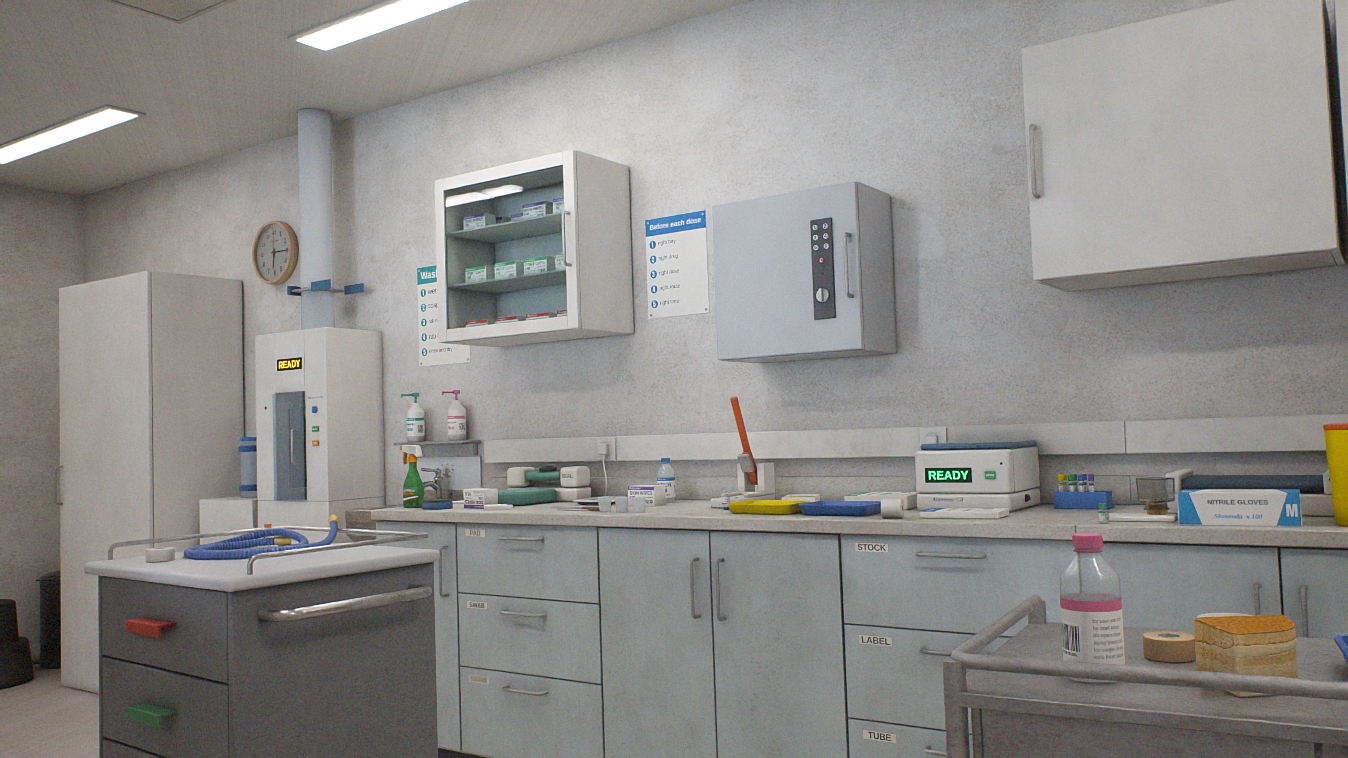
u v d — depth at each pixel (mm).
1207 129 2567
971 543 2594
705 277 3751
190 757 1967
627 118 3963
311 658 2006
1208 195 2563
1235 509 2311
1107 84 2698
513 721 3413
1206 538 2287
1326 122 2429
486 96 4372
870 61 3420
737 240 3369
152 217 5747
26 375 5852
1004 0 3182
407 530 3708
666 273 3845
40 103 4499
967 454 2869
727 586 2978
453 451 4433
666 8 3710
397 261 4651
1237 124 2531
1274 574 2232
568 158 3688
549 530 3346
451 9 3656
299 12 3638
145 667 2080
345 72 4246
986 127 3204
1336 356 2690
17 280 5841
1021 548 2526
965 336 3226
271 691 1939
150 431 4841
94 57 3991
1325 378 2702
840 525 2767
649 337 3885
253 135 5070
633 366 3922
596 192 3772
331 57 4074
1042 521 2547
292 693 1972
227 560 2154
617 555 3195
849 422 3434
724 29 3733
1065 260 2746
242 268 5283
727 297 3385
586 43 4018
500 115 4325
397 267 4650
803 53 3556
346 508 4484
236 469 5183
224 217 5377
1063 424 3011
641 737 3131
